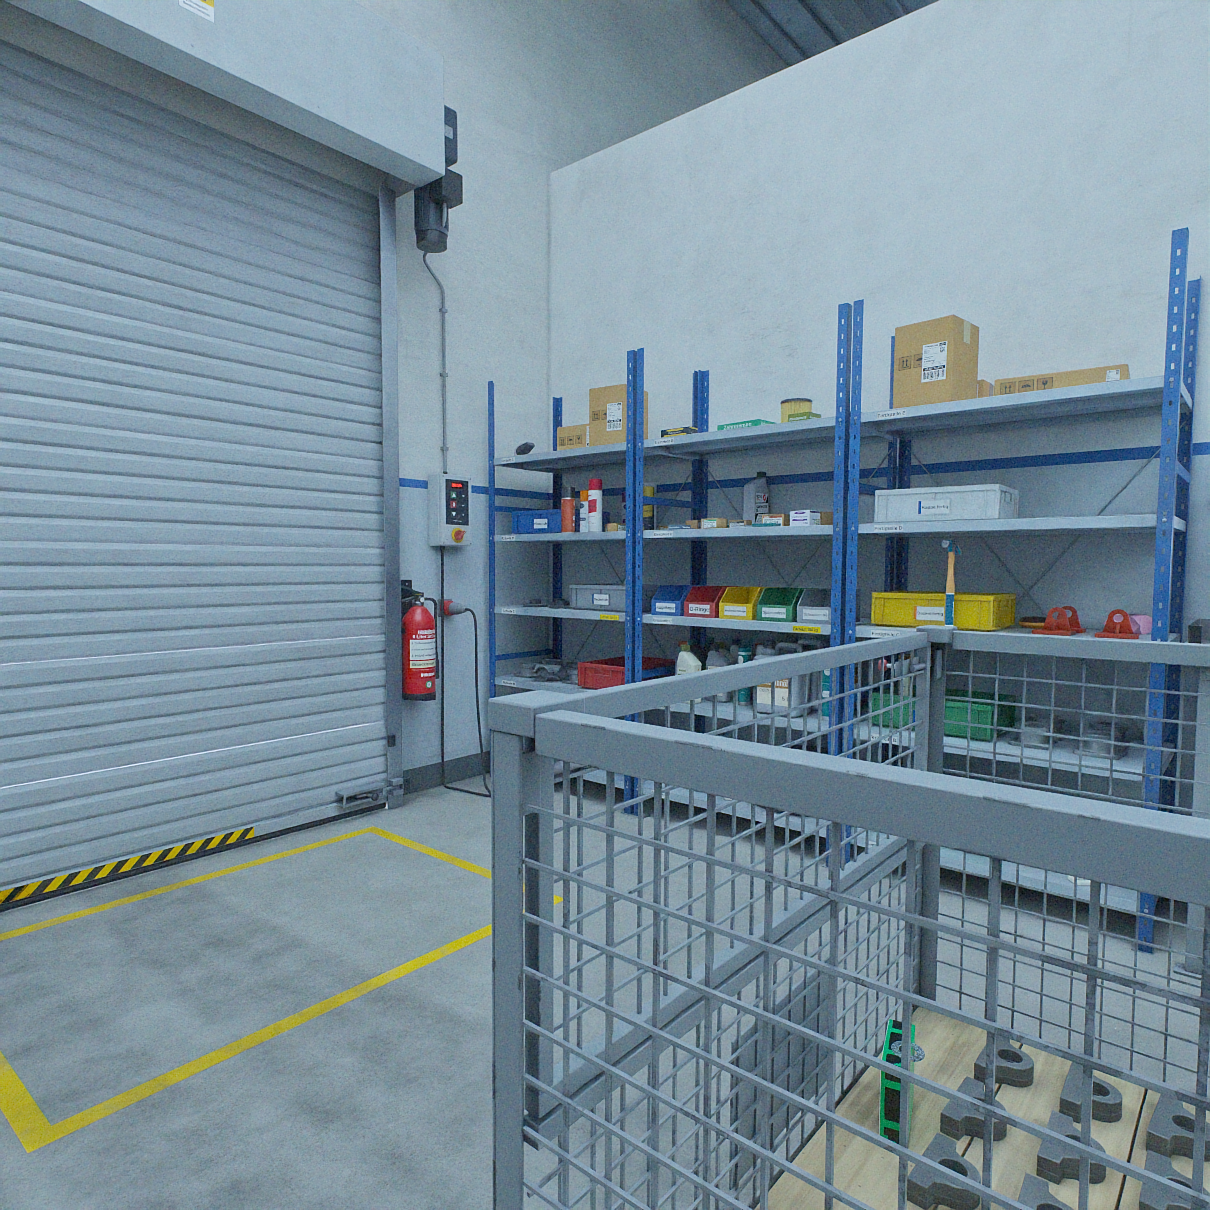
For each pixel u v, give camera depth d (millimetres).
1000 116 2845
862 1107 1403
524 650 4294
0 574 2460
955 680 3029
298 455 3198
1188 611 2556
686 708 3242
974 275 2923
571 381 4236
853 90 3184
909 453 3098
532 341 4239
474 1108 1596
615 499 4075
